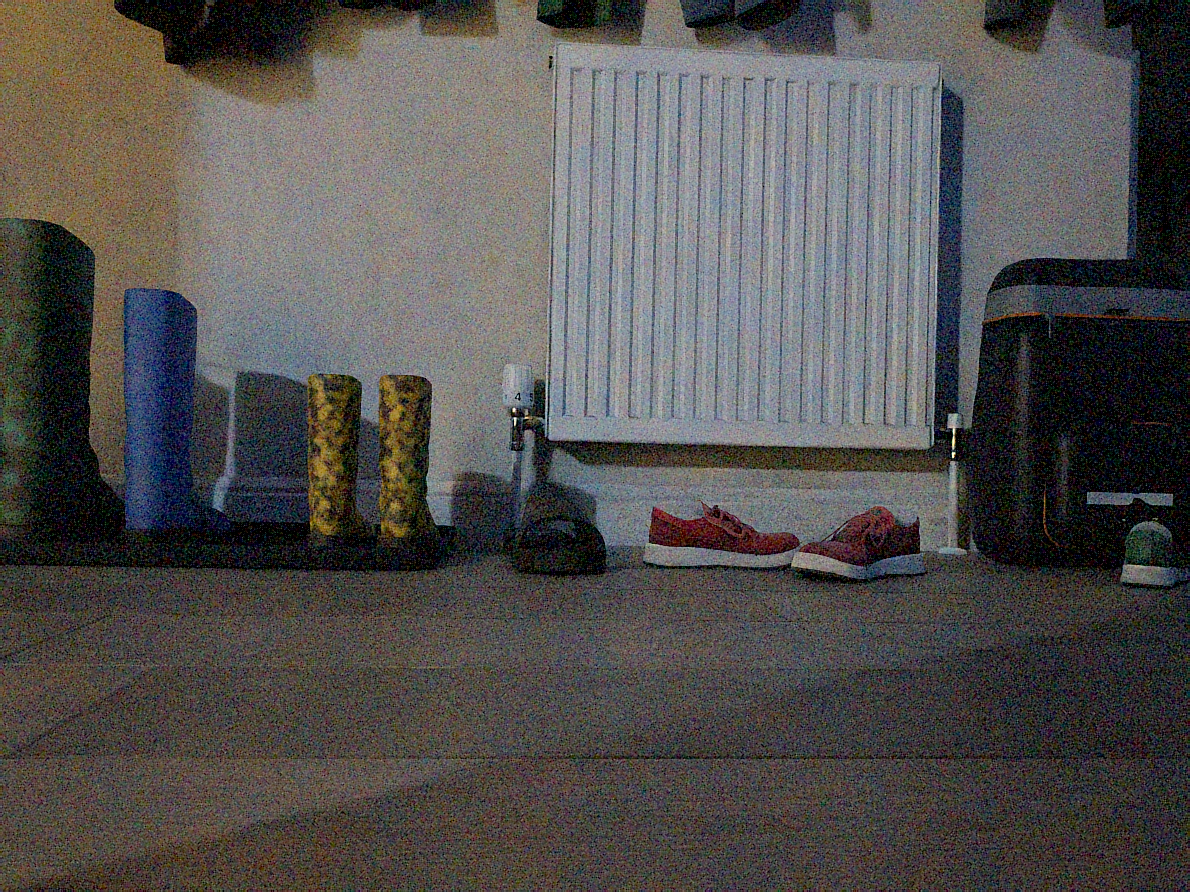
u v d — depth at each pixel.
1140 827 0.388
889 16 1.587
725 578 1.152
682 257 1.494
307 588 0.992
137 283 1.496
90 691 0.562
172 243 1.501
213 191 1.505
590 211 1.480
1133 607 0.993
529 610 0.886
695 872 0.336
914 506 1.576
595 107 1.484
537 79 1.544
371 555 1.144
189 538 1.264
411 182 1.528
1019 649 0.754
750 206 1.499
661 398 1.486
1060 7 1.609
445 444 1.531
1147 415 1.356
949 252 1.594
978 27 1.599
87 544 1.118
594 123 1.484
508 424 1.539
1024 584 1.162
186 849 0.345
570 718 0.528
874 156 1.517
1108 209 1.614
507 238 1.539
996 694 0.605
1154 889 0.331
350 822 0.374
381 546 1.218
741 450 1.567
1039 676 0.659
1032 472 1.340
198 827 0.365
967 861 0.351
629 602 0.949
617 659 0.683
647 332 1.483
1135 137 1.692
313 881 0.322
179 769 0.430
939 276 1.592
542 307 1.543
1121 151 1.617
